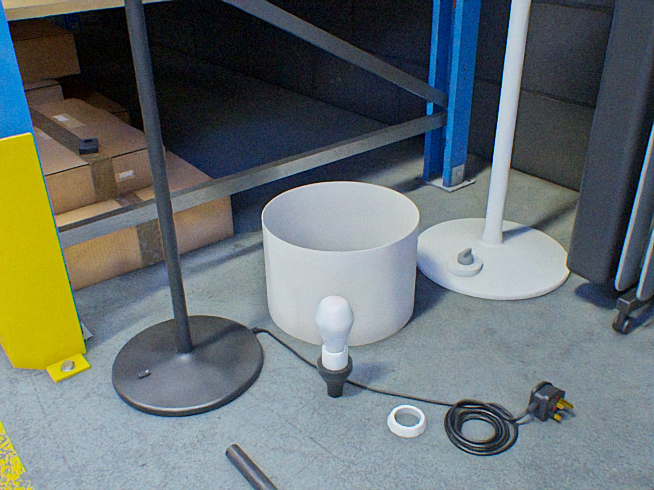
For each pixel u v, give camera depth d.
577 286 1.272
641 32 0.936
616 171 1.037
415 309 1.213
